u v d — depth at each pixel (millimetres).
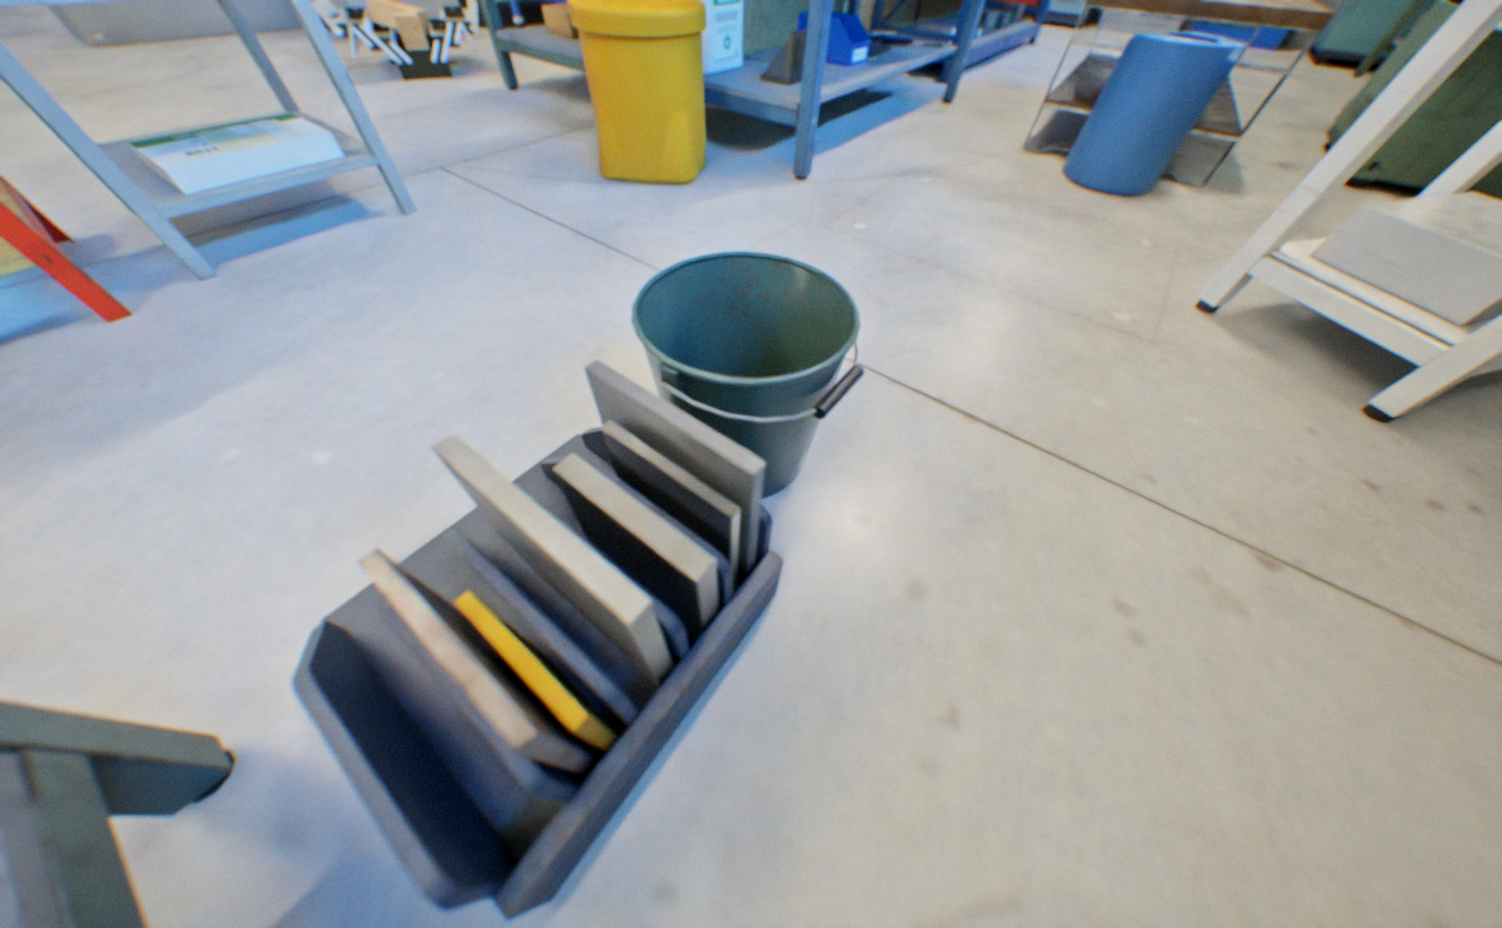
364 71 2105
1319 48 3200
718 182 1412
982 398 813
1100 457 733
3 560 553
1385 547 643
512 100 1897
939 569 594
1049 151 1739
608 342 875
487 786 392
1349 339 983
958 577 588
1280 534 651
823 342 616
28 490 617
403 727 392
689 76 1230
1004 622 552
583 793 356
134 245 1036
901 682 504
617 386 409
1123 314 1012
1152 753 470
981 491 679
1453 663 542
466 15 2136
